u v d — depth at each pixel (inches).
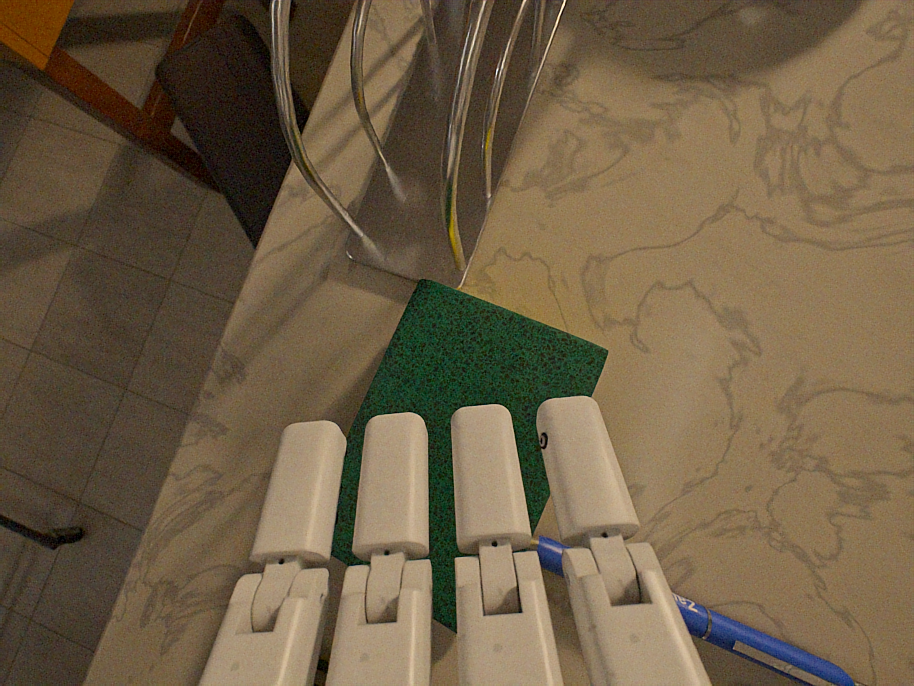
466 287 6.74
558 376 5.05
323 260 7.03
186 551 6.73
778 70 6.62
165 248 55.48
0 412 55.30
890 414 5.95
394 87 7.23
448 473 5.14
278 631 2.53
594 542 2.85
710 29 6.80
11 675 51.40
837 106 6.47
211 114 34.47
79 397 54.43
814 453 5.99
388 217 6.83
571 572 2.72
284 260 7.09
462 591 2.63
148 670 6.59
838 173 6.37
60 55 35.22
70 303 55.99
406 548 3.01
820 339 6.14
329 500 3.29
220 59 34.94
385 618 2.69
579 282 6.57
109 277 55.84
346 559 5.24
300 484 3.25
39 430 54.49
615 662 2.23
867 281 6.17
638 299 6.46
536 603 2.51
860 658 5.67
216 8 47.60
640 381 6.33
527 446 5.00
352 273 6.95
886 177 6.29
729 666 5.81
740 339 6.25
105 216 56.87
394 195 6.86
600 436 3.28
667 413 6.24
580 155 6.79
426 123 6.94
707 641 5.62
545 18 6.93
